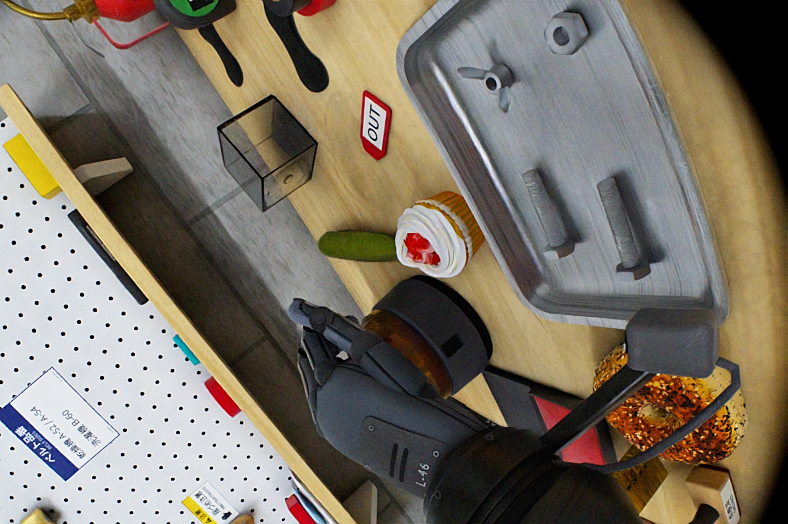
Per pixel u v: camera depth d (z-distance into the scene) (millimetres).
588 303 264
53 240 502
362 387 194
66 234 507
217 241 597
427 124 263
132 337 551
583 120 199
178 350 575
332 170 459
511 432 164
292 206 631
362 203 454
